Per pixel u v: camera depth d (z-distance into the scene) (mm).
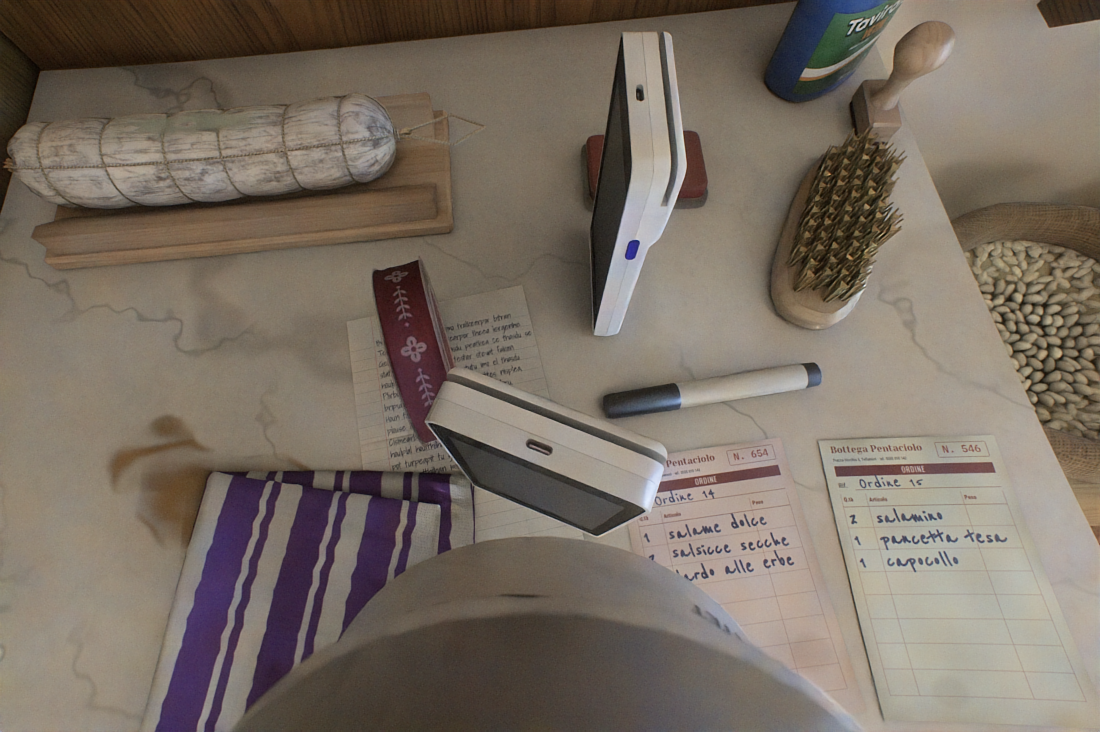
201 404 360
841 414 339
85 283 397
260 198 399
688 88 435
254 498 329
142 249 388
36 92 463
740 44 449
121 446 353
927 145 686
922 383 344
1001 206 651
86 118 361
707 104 429
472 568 83
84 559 329
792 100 421
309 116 350
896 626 297
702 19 461
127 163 352
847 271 333
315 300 383
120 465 348
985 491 319
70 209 403
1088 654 291
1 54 446
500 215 401
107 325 384
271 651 303
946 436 331
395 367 258
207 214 372
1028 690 285
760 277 375
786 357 354
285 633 306
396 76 454
